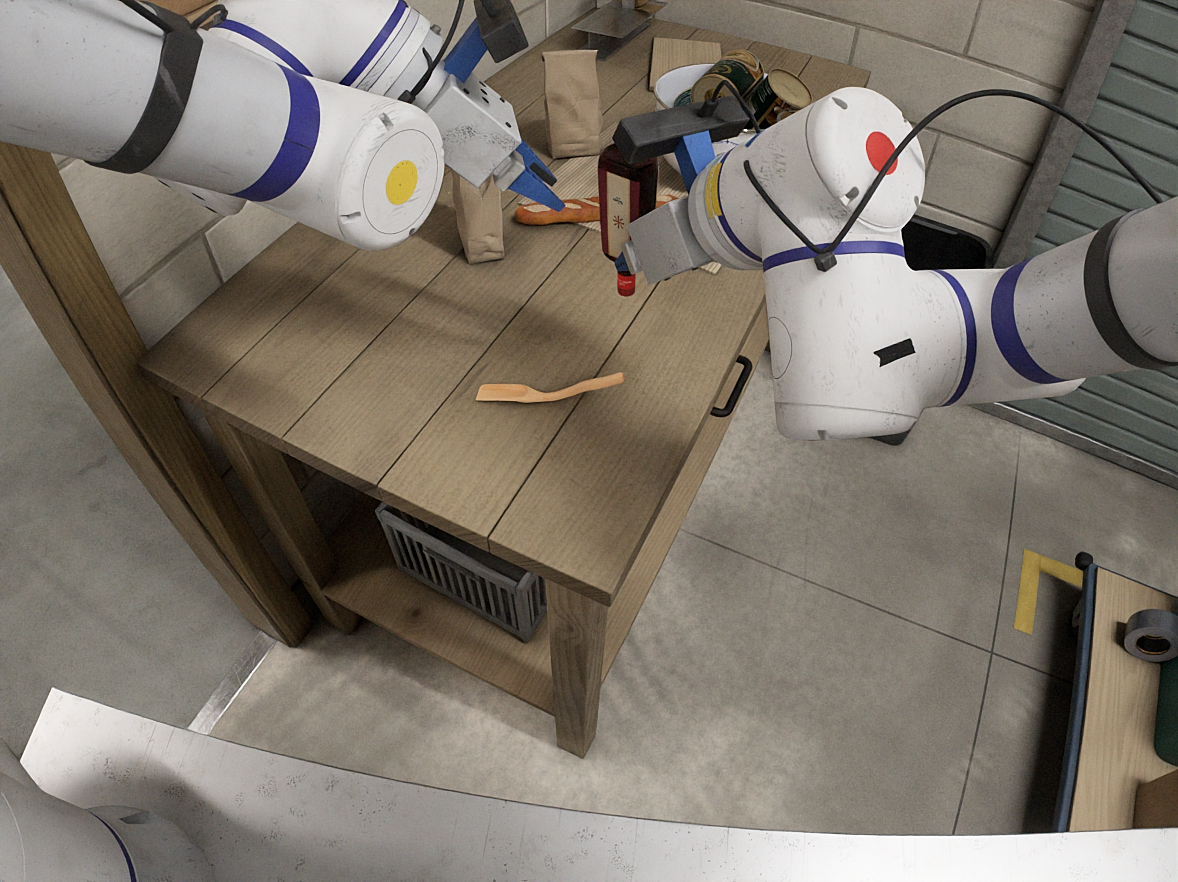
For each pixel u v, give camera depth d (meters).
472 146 0.612
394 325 0.940
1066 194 1.475
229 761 0.606
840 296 0.455
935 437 1.937
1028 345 0.423
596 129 1.175
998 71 1.419
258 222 1.033
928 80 1.513
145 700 1.408
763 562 1.683
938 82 1.505
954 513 1.775
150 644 1.493
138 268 0.860
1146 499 1.803
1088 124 1.344
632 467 0.802
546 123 1.173
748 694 1.477
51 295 0.748
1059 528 1.744
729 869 0.563
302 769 0.607
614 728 1.429
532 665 1.291
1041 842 0.561
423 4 1.170
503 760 1.380
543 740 1.409
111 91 0.286
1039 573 1.659
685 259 0.615
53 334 0.836
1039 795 1.308
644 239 0.657
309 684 1.463
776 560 1.687
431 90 0.585
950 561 1.685
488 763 1.375
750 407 1.992
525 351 0.913
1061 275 0.382
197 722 1.386
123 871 0.429
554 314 0.958
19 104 0.254
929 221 1.709
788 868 0.563
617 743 1.409
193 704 1.413
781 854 0.571
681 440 0.827
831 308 0.458
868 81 1.542
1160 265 0.302
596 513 0.763
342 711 1.429
